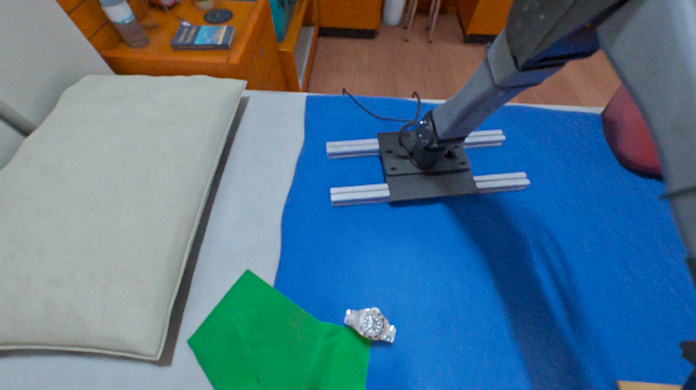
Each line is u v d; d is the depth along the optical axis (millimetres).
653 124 179
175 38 872
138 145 504
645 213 595
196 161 532
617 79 1832
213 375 424
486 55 317
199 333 462
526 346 456
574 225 576
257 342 451
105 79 633
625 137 642
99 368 433
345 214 580
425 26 2155
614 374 438
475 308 485
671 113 169
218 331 463
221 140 606
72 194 442
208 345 450
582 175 646
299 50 1766
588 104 1695
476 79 342
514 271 522
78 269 392
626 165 653
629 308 491
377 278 510
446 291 500
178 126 547
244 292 497
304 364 435
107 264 401
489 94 331
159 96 585
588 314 484
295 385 420
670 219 588
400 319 474
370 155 660
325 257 529
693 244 170
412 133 551
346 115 739
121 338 379
